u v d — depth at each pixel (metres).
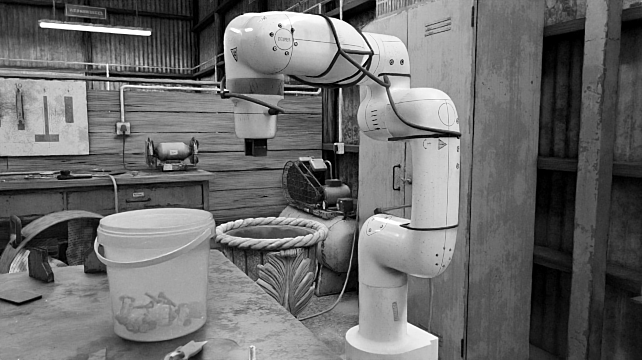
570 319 1.983
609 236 2.109
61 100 3.284
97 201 2.938
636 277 1.912
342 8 3.798
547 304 2.405
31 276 1.189
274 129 0.636
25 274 1.213
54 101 3.266
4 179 2.868
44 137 3.259
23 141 3.207
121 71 8.217
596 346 1.944
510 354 2.274
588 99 1.871
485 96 2.058
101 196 2.946
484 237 2.130
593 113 1.855
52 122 3.272
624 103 2.031
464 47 2.045
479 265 2.132
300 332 0.870
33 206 2.790
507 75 2.103
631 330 2.052
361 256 0.782
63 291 1.087
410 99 0.676
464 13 2.036
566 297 2.320
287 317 0.938
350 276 3.440
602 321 1.947
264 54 0.572
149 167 3.597
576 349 1.965
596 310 1.923
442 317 2.249
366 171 2.788
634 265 2.027
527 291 2.286
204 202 3.233
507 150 2.144
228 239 2.080
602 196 1.874
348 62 0.630
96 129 3.414
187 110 3.682
